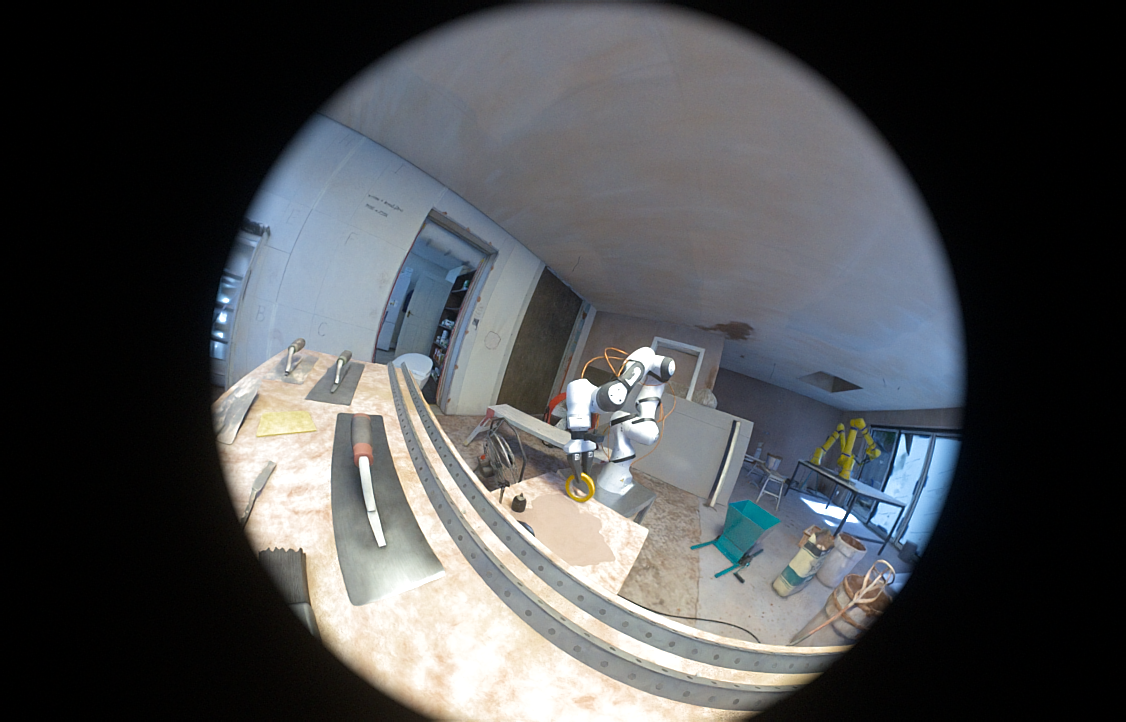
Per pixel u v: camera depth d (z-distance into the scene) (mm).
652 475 2369
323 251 473
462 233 1591
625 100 368
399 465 213
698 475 2134
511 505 471
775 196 528
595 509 593
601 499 759
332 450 131
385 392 387
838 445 2398
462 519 186
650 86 261
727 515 1119
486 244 1793
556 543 392
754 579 644
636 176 867
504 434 2208
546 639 77
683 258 1540
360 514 98
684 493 2037
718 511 1675
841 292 698
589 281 2805
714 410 2396
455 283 2771
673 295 2312
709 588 651
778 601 378
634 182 922
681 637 77
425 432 341
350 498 103
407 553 102
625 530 512
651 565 874
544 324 3028
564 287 3127
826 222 413
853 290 584
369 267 891
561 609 116
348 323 875
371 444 153
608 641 83
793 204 490
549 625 90
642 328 3555
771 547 964
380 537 93
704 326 2802
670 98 296
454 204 1275
